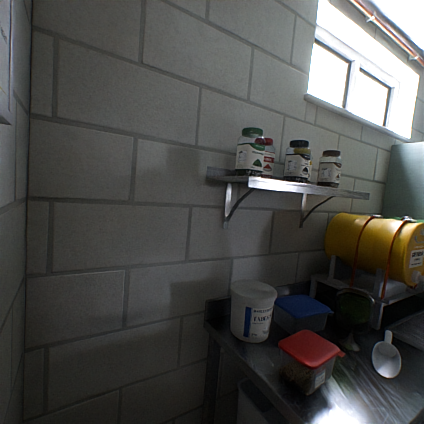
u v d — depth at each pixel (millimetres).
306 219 1284
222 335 884
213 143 932
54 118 662
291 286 1236
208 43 870
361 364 794
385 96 1898
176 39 808
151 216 838
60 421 762
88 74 689
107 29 701
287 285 1227
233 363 1128
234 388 1152
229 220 1017
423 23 1384
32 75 624
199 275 971
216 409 1109
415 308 1278
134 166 789
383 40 1457
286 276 1252
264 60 1012
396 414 616
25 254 718
